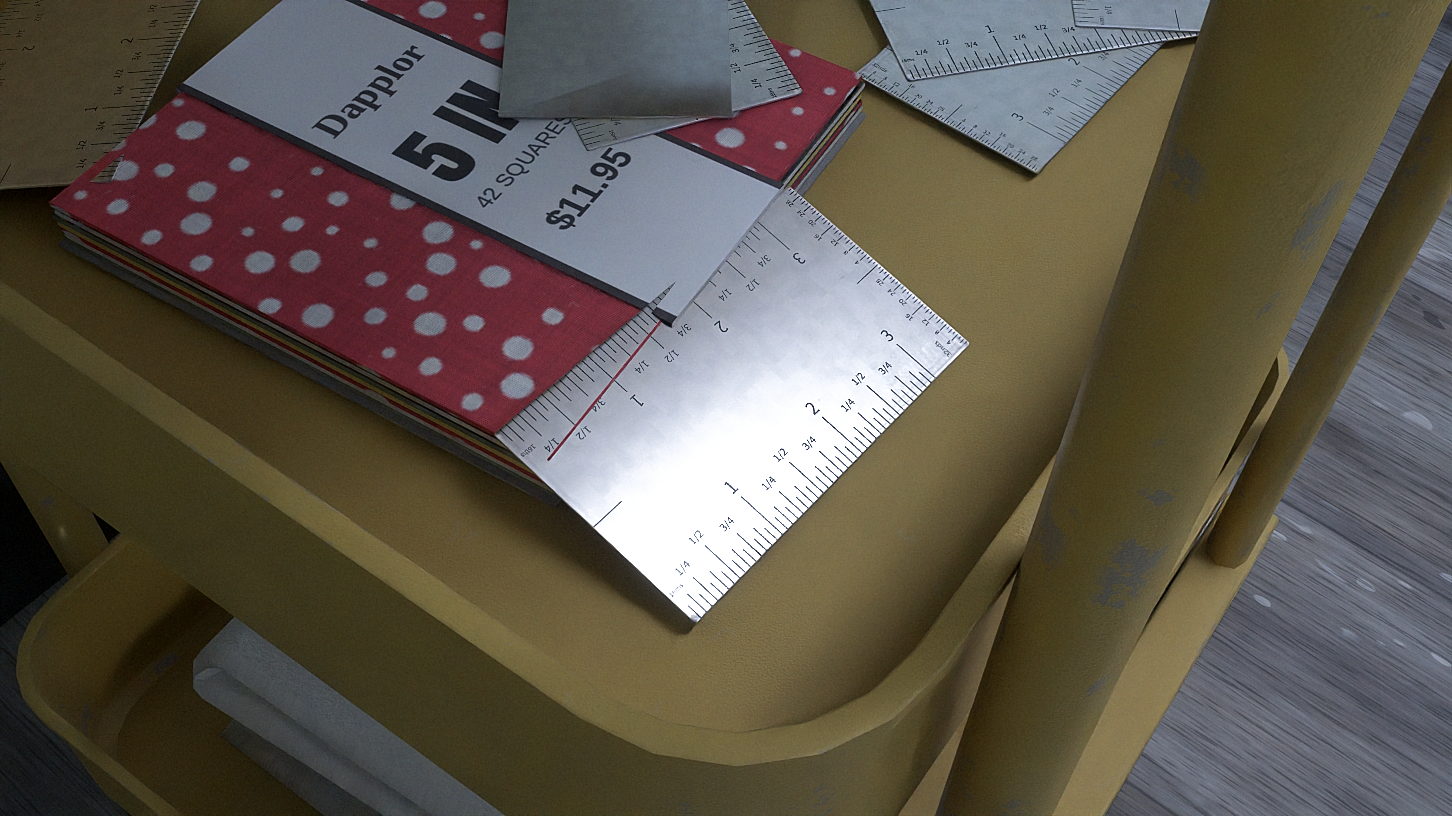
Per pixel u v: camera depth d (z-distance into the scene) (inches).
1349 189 5.46
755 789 8.07
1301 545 30.19
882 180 13.95
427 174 12.99
